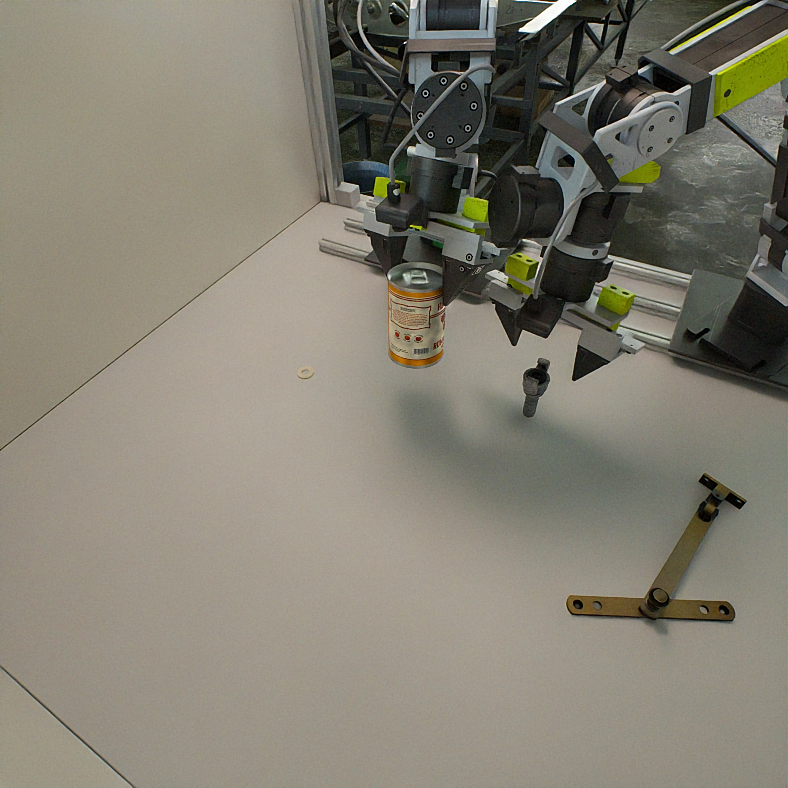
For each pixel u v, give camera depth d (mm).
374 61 528
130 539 620
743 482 638
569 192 486
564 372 776
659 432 695
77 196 693
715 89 446
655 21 4913
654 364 780
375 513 631
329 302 912
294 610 556
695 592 551
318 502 644
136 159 748
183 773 462
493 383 767
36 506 656
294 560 594
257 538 615
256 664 521
